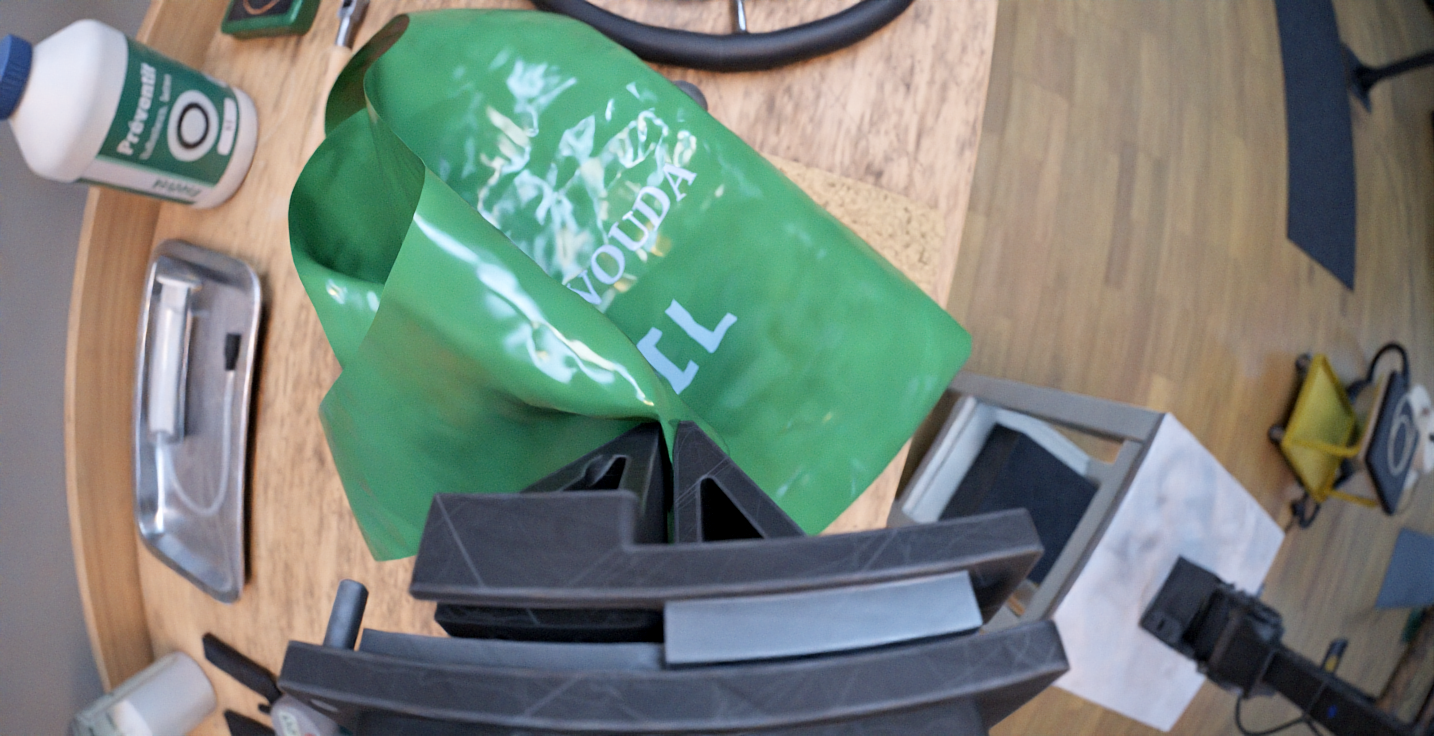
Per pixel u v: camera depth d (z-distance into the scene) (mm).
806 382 282
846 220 314
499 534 74
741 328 259
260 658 323
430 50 194
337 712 60
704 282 244
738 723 55
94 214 232
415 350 118
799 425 291
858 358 283
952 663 59
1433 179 1254
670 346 244
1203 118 1191
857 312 276
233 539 292
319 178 157
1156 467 509
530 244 218
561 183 221
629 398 112
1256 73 1189
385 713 56
